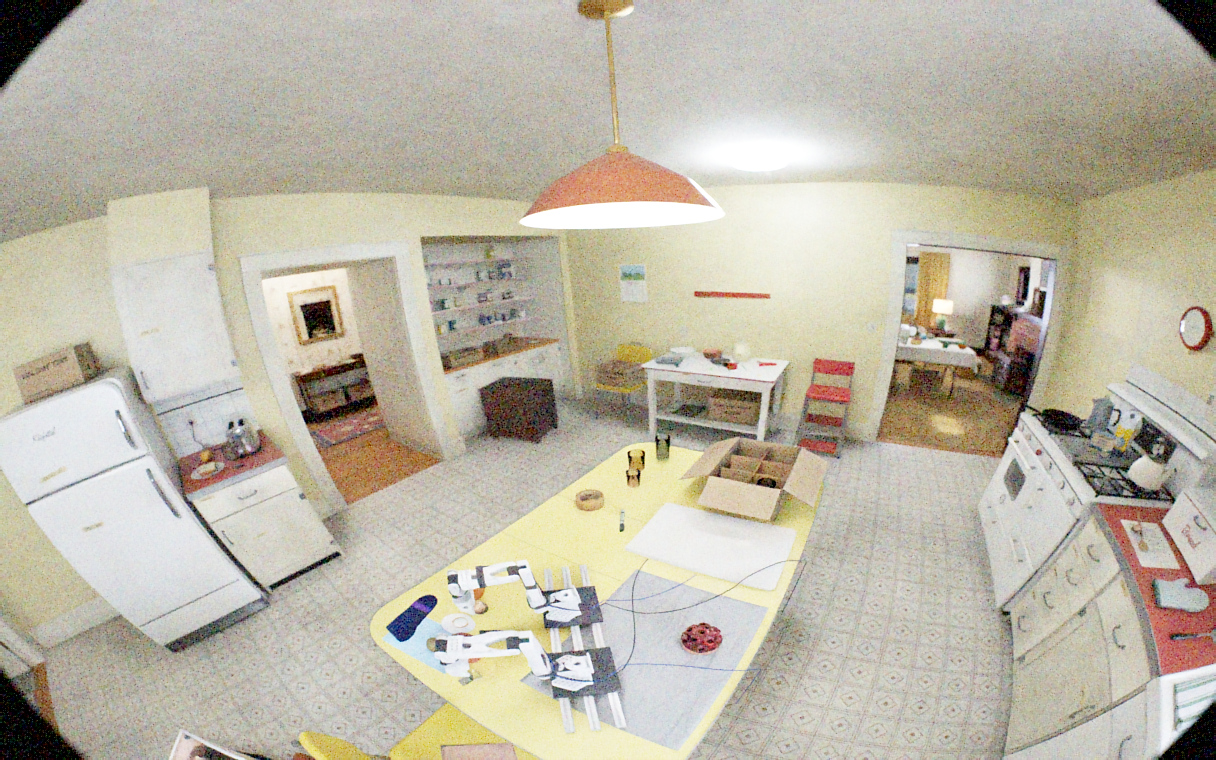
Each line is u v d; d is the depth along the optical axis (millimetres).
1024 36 280
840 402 2731
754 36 660
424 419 3022
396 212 2364
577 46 744
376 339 2990
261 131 834
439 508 2450
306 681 949
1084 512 815
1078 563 735
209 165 923
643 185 594
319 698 877
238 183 1254
